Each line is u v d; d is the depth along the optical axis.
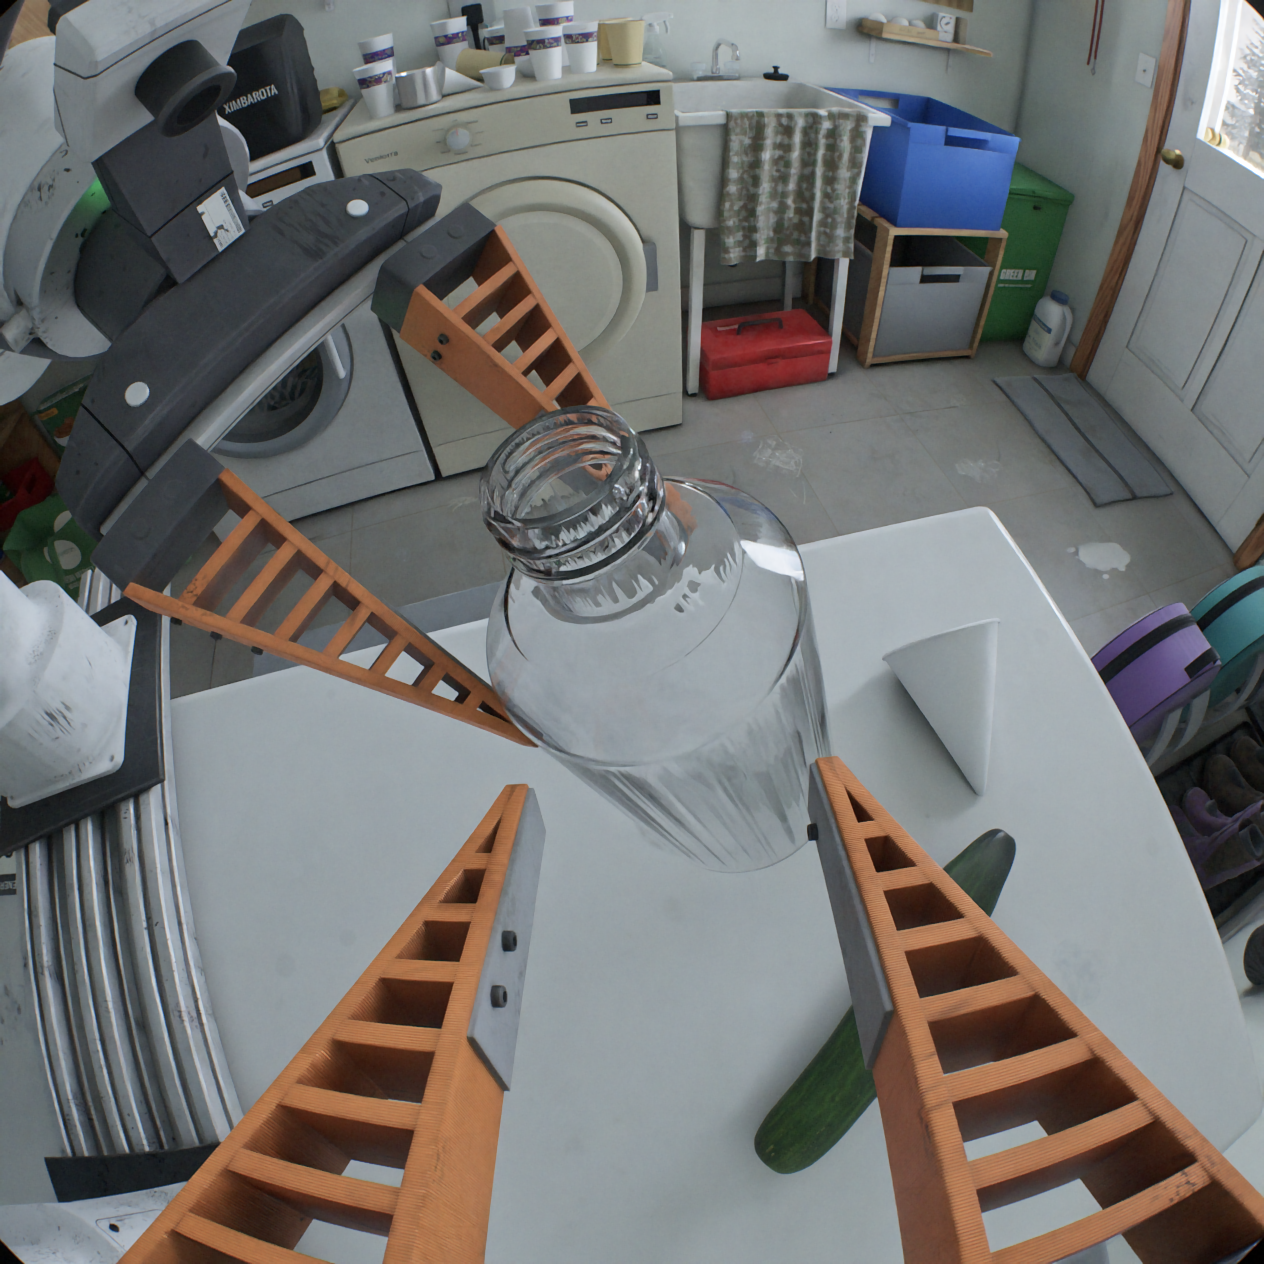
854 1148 0.235
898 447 1.720
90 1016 0.245
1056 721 0.351
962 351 1.944
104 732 0.336
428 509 1.688
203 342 0.114
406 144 0.996
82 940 0.272
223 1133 0.221
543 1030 0.282
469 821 0.346
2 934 0.292
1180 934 0.264
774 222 1.406
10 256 0.089
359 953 0.305
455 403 1.550
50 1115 0.202
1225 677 0.963
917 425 1.773
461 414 1.582
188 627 1.529
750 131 1.193
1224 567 1.423
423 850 0.337
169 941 0.277
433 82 0.929
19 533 1.465
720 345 1.772
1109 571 1.440
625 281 1.347
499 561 1.567
